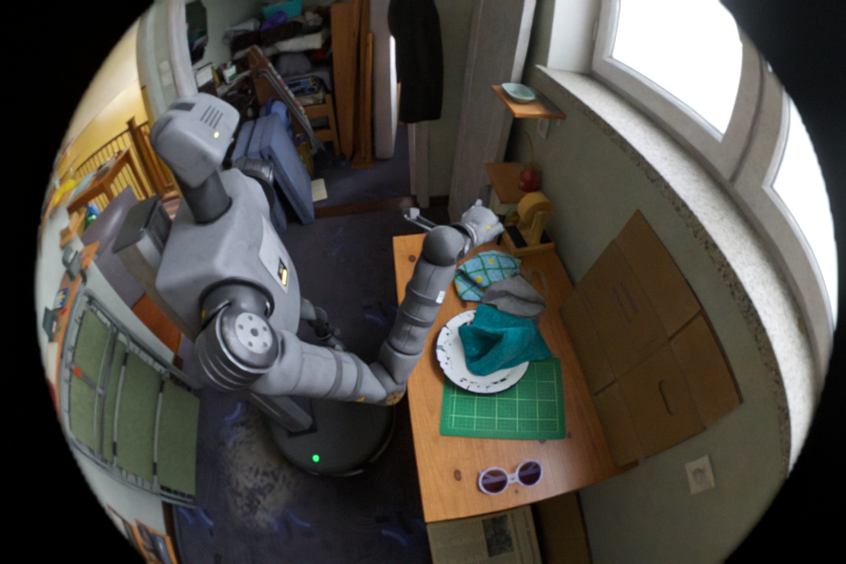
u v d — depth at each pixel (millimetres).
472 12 1344
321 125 2673
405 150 2892
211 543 955
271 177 671
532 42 964
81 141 1702
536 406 754
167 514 940
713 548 284
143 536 583
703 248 442
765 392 310
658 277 589
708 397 441
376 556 1056
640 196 639
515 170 1251
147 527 643
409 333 606
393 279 1961
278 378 429
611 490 786
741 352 383
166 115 295
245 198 506
